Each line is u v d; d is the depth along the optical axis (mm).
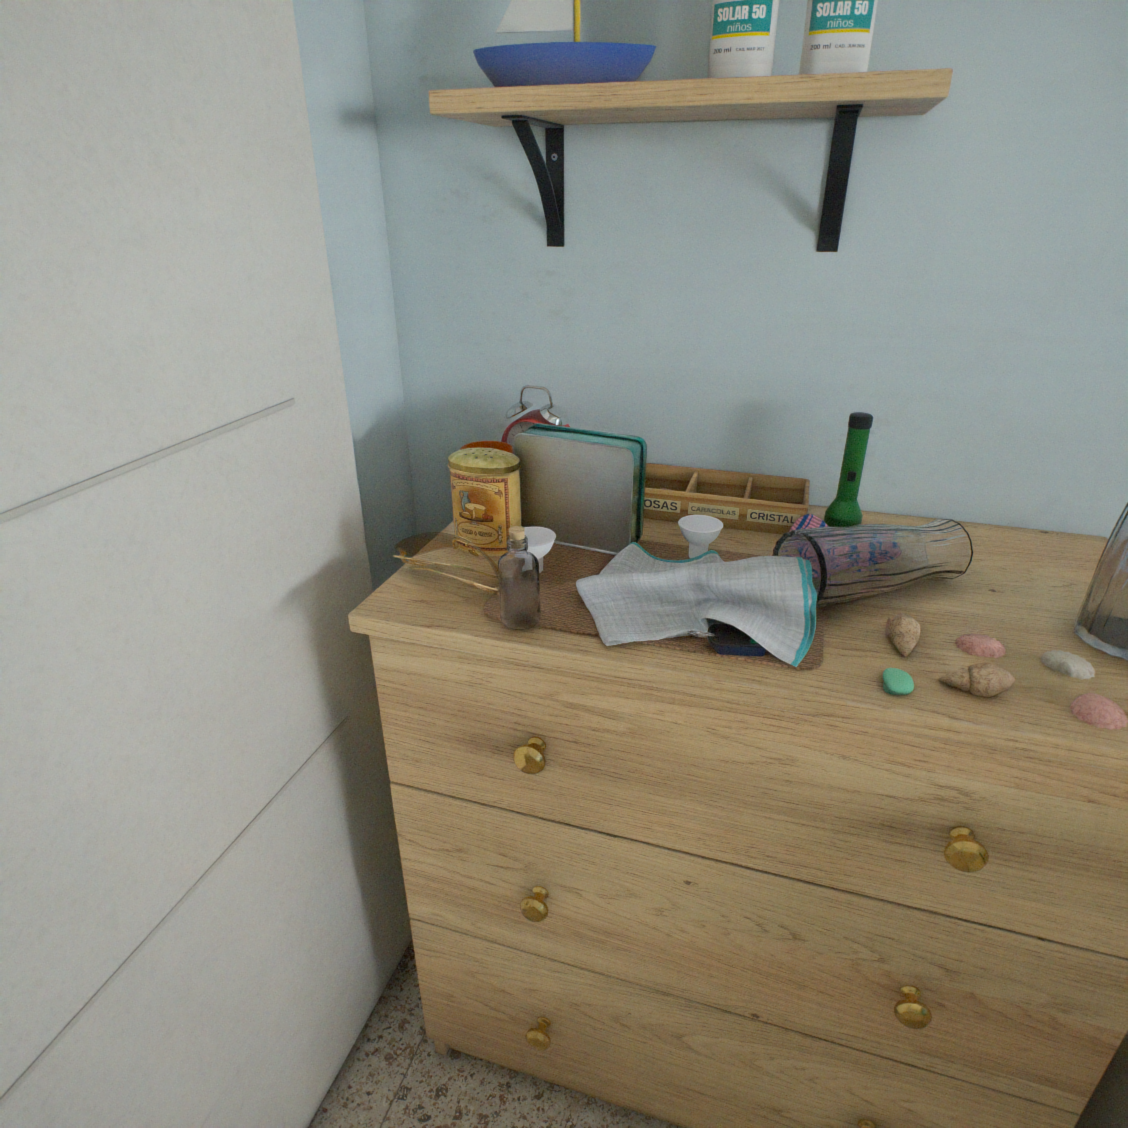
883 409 935
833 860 714
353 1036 1131
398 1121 1050
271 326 749
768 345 944
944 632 719
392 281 1060
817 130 830
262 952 877
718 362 972
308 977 983
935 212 830
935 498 963
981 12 746
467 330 1058
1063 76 748
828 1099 870
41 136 506
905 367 907
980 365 881
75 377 554
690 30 826
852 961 763
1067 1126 772
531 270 994
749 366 962
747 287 922
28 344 517
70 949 617
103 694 615
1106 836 616
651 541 899
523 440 856
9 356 505
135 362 602
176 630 682
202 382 672
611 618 723
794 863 731
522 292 1010
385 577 1156
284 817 883
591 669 688
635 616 732
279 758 858
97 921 640
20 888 566
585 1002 931
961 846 630
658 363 996
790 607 687
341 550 923
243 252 699
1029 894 663
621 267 957
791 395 962
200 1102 804
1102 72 738
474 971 976
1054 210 797
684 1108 965
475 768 809
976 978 723
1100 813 609
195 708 718
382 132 975
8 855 553
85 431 567
